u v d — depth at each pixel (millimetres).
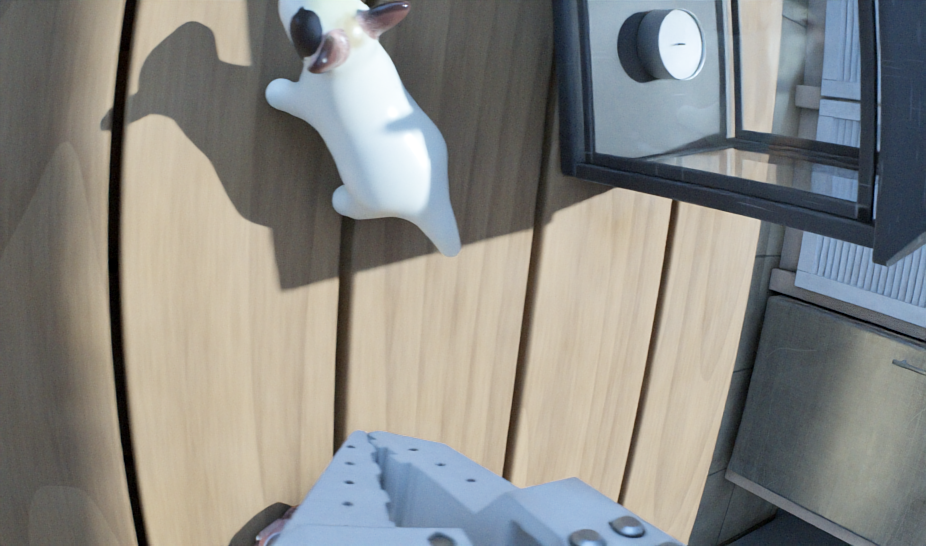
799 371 1651
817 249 1647
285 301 274
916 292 1403
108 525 245
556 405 376
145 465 252
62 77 200
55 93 200
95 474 239
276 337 275
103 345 232
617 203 366
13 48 185
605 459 414
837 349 1553
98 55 206
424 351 319
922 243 202
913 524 1331
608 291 377
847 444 1518
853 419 1507
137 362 242
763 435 1746
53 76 198
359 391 304
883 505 1412
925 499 1311
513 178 323
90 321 227
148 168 229
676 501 476
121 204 227
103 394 236
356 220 285
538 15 309
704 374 452
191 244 246
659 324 411
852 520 1486
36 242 208
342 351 302
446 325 322
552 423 378
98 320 229
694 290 422
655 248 391
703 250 418
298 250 272
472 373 338
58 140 205
